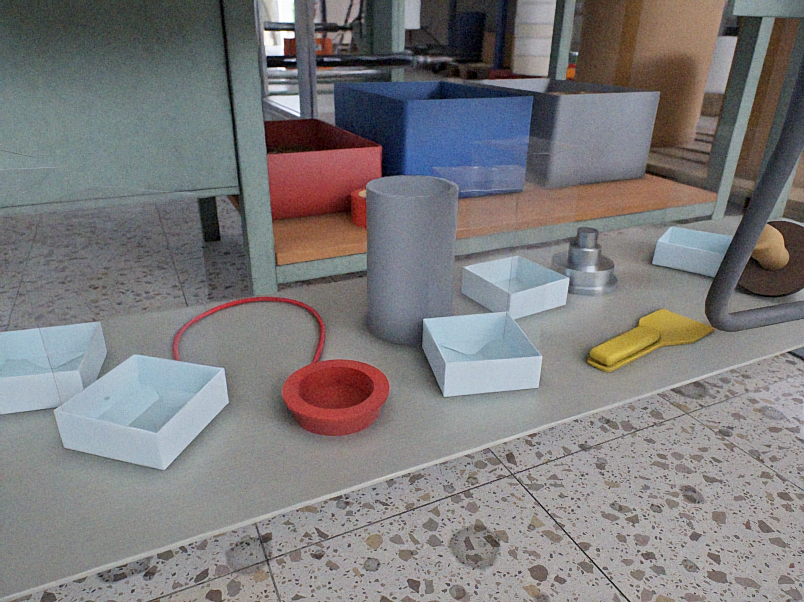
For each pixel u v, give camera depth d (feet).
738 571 1.898
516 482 2.257
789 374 3.011
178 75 2.444
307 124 4.583
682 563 1.921
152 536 1.159
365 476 1.324
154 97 2.437
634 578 1.867
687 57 5.956
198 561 1.901
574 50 18.378
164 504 1.237
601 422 2.611
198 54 2.446
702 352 1.865
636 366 1.780
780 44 4.556
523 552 1.954
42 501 1.239
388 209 1.706
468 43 22.621
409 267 1.764
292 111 6.598
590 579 1.861
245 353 1.815
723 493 2.220
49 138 2.334
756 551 1.973
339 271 3.114
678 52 5.914
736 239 1.526
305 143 4.636
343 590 1.811
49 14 2.180
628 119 4.298
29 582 1.059
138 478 1.307
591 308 2.151
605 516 2.105
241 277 4.067
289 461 1.366
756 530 2.057
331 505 2.133
